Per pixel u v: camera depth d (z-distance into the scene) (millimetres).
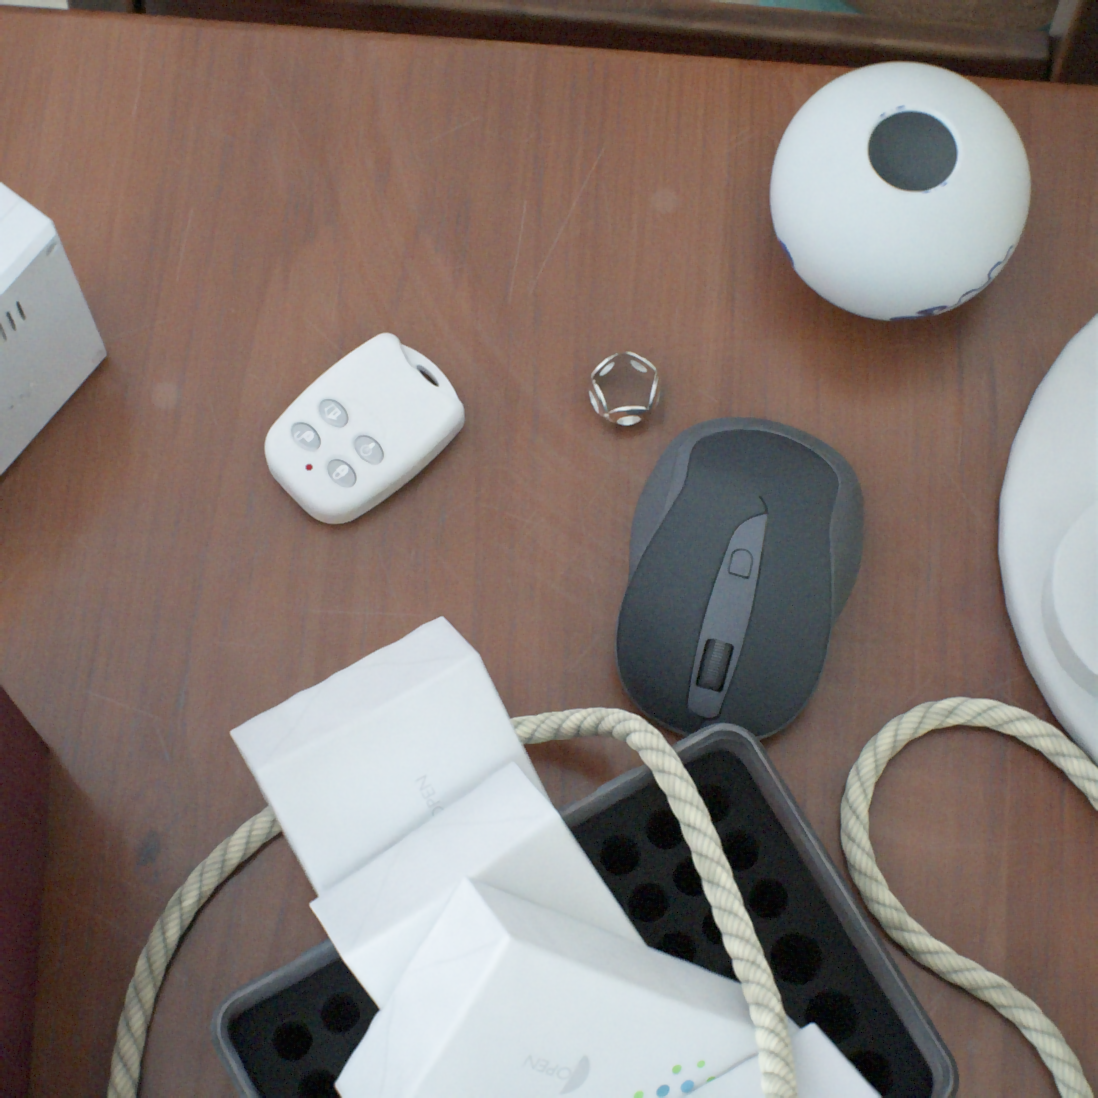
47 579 828
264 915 798
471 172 870
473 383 849
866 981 756
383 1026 666
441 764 694
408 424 829
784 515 795
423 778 694
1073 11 996
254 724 706
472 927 651
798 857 766
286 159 870
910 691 821
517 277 859
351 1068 670
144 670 820
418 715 688
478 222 865
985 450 845
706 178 870
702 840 723
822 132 804
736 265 862
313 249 861
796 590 792
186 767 811
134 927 797
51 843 804
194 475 838
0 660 820
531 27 1041
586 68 881
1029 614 814
